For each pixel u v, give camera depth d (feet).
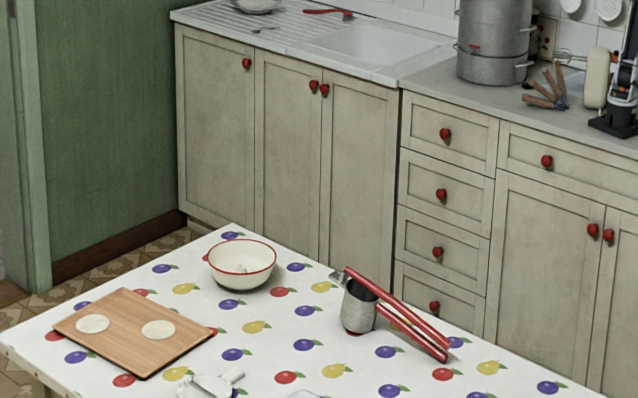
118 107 13.871
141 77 14.072
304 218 13.393
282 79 13.108
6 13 12.395
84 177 13.676
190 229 15.263
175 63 14.407
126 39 13.725
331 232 13.119
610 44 11.929
